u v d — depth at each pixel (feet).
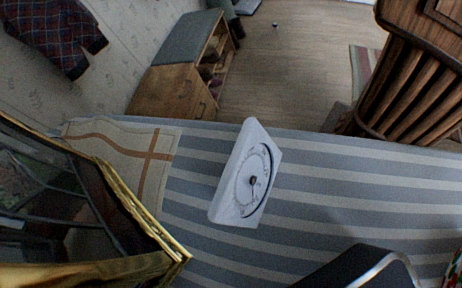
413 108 0.961
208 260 0.497
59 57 1.462
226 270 0.474
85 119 0.931
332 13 4.667
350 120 1.796
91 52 1.864
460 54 0.438
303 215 0.487
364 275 0.238
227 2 4.408
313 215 0.480
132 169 0.688
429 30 0.503
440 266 0.289
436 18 0.425
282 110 3.797
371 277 0.235
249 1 5.409
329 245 0.435
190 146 0.662
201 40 3.063
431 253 0.320
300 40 4.461
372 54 3.751
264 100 3.993
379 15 0.664
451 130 0.804
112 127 0.817
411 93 0.895
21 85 1.231
